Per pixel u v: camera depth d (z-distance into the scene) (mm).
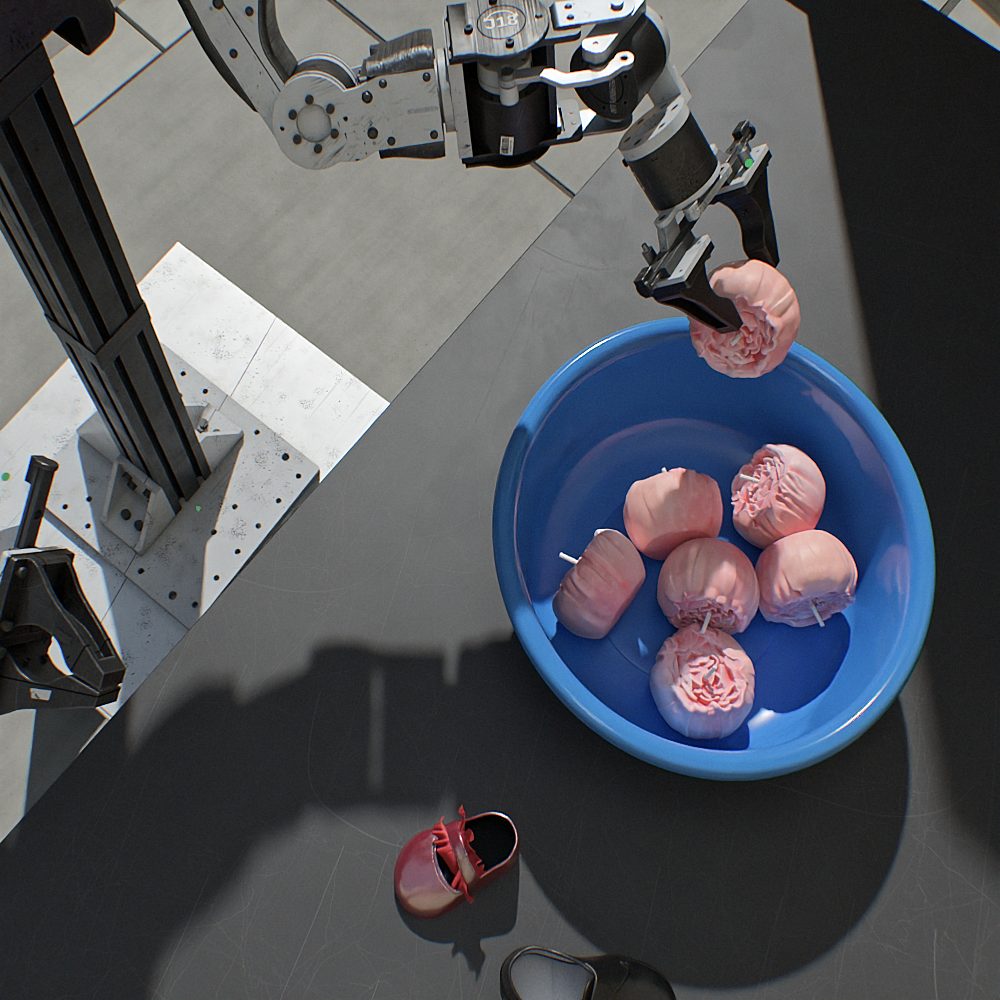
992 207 1177
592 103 814
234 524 1266
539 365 1081
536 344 1089
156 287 1386
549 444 965
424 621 982
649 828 926
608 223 1146
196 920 883
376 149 781
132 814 910
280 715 946
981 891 921
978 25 2248
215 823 911
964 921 911
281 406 1334
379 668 964
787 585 929
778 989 886
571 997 867
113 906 884
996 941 907
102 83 2089
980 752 963
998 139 1210
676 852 920
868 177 1183
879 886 918
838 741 840
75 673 613
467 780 933
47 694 619
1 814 1603
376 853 908
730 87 1219
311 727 943
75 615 636
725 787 942
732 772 828
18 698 625
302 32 2157
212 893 891
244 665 960
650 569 1006
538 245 1132
